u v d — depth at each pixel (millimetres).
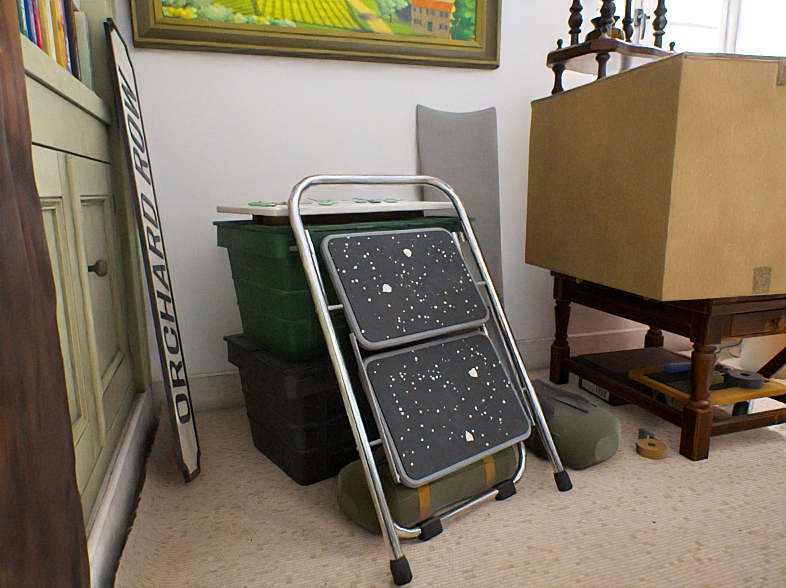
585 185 1452
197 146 1551
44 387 318
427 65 1709
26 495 279
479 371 1191
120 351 1350
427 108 1727
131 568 911
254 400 1348
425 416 1063
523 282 1959
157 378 1623
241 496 1205
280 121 1608
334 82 1635
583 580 937
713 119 1137
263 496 1204
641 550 1012
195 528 1093
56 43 1030
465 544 1035
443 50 1692
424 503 1077
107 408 1131
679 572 953
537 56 1822
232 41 1499
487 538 1052
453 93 1755
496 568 968
